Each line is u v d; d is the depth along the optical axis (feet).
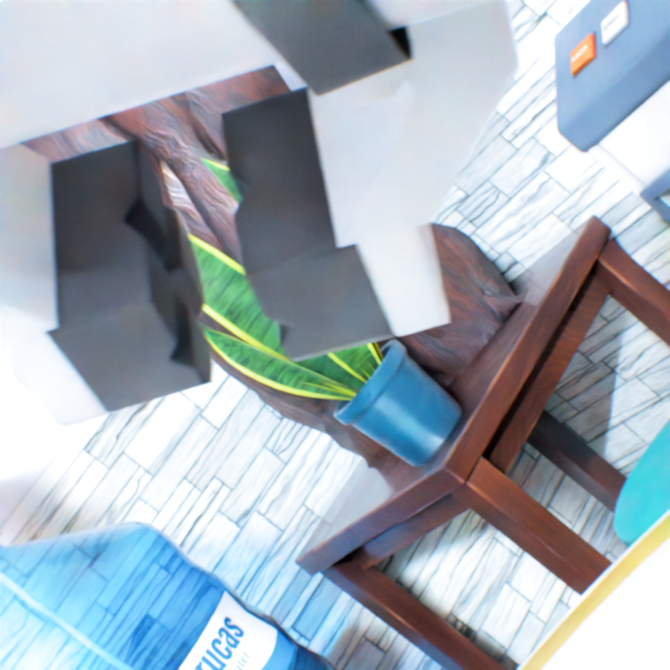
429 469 4.914
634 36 3.435
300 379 4.954
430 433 4.948
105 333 0.411
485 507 4.898
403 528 5.425
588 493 6.704
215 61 0.291
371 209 0.381
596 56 3.590
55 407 0.438
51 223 0.423
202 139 5.448
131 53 0.283
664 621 1.020
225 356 4.881
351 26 0.281
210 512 5.923
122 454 5.860
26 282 0.403
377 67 0.298
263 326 4.918
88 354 0.418
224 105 5.351
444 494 4.926
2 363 5.796
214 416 6.086
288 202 0.408
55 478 5.698
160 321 0.411
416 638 5.839
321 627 5.935
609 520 6.697
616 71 3.485
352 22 0.280
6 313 0.394
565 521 6.597
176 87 0.297
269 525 6.007
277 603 5.896
